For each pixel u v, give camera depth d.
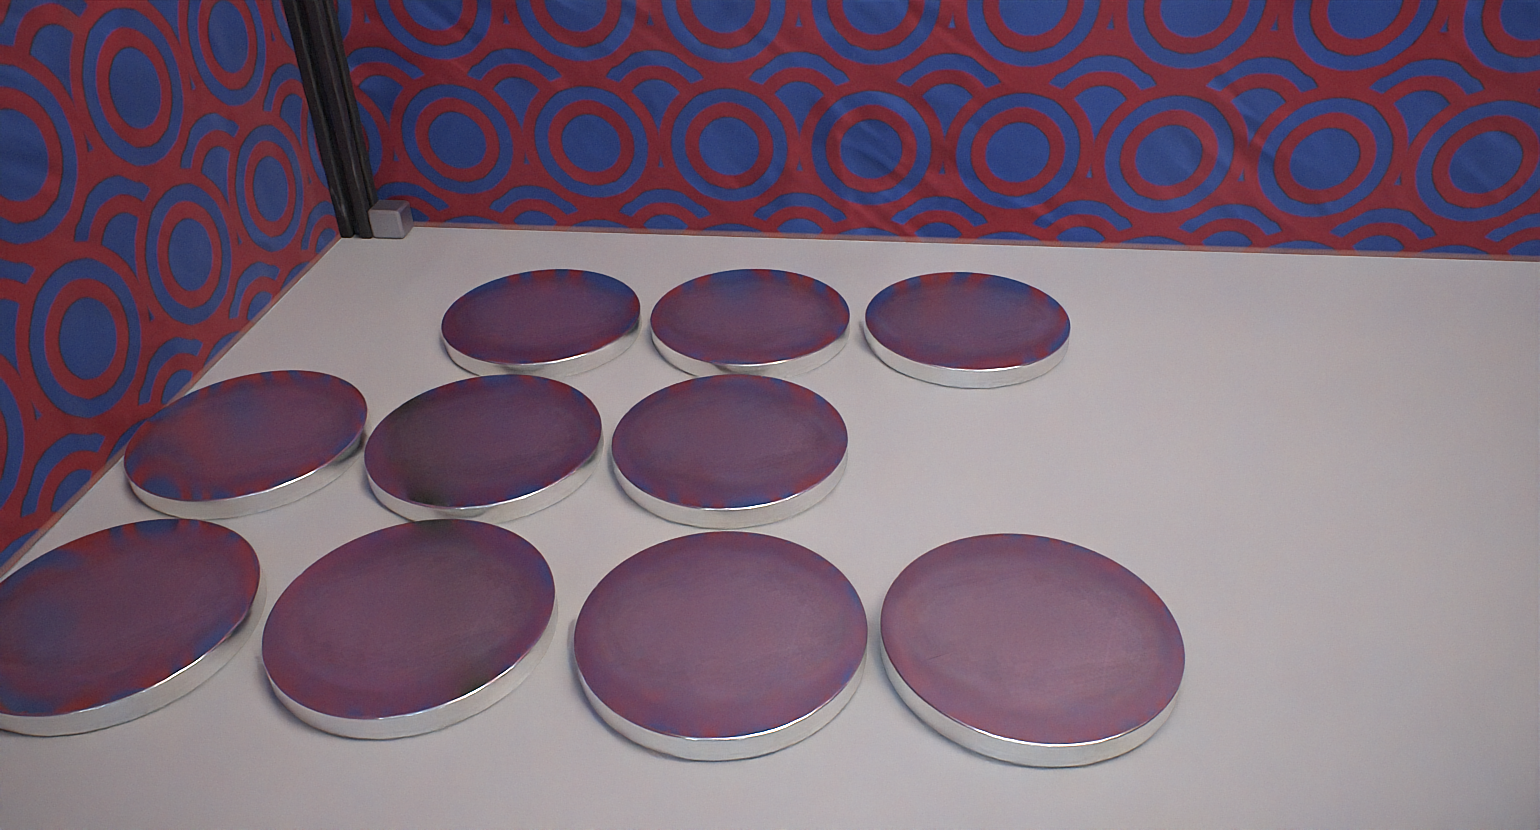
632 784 0.348
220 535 0.437
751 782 0.347
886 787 0.344
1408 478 0.463
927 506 0.456
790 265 0.638
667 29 0.609
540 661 0.391
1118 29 0.579
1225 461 0.476
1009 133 0.616
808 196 0.651
